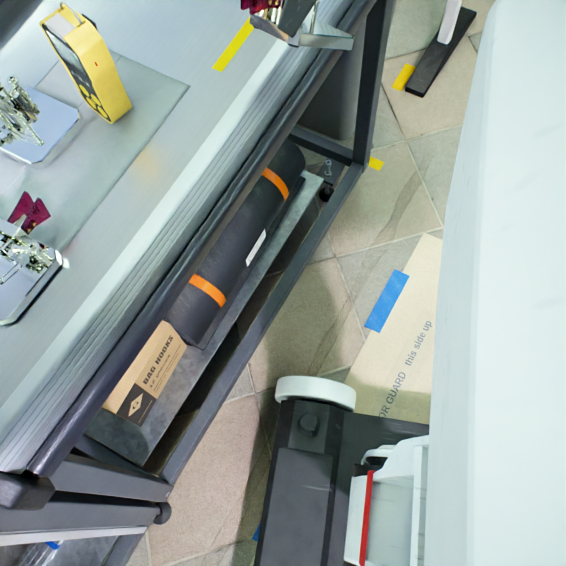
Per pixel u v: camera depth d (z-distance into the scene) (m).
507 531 0.064
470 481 0.072
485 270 0.080
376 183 1.671
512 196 0.081
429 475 0.166
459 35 1.808
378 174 1.683
